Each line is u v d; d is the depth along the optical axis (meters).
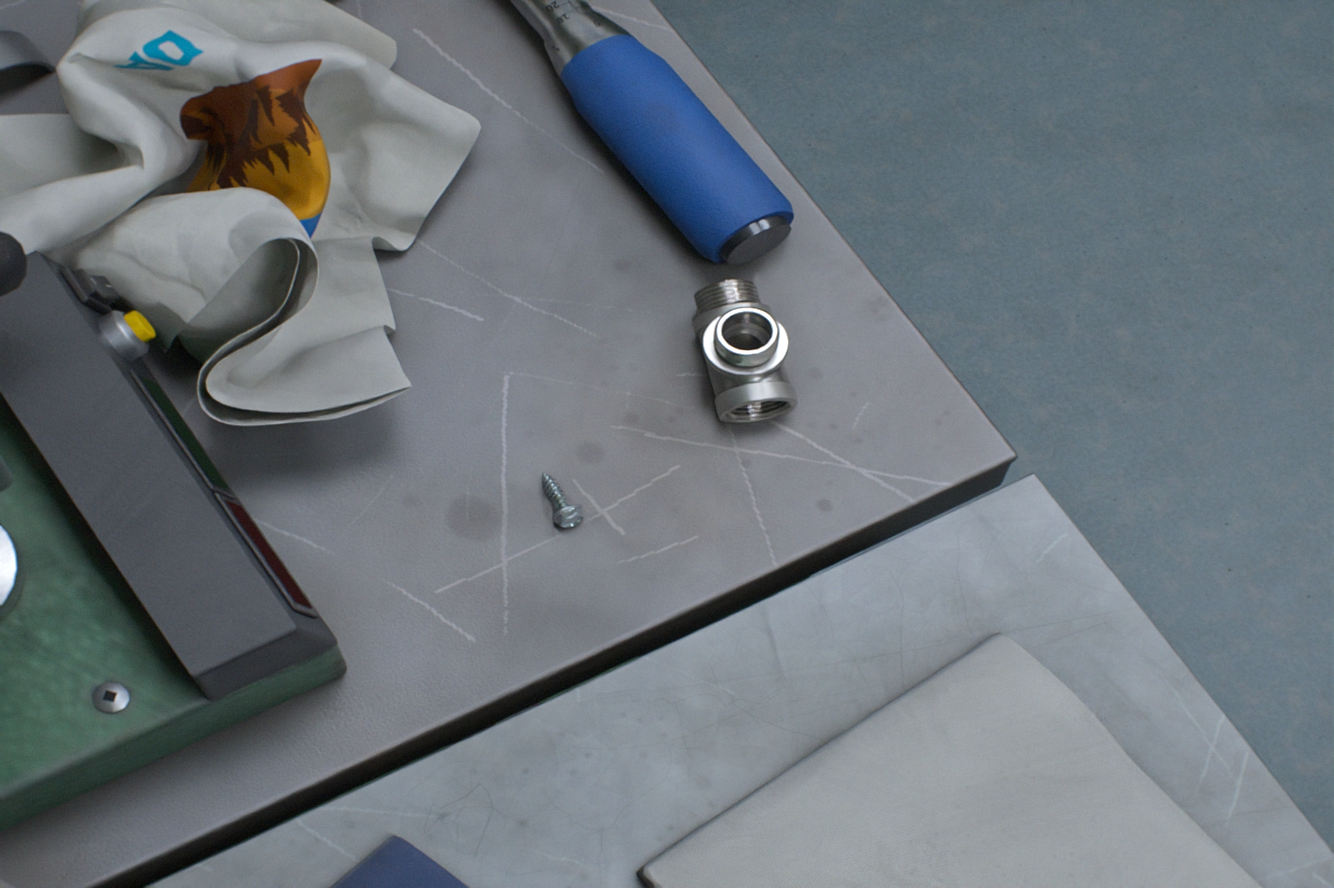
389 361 0.999
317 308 1.043
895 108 2.073
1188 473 1.976
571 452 1.029
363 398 0.985
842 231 2.038
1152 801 0.981
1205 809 0.985
